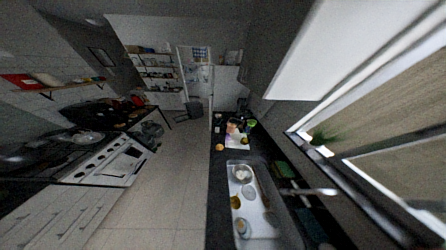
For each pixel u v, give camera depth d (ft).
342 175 1.291
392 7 0.750
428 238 0.800
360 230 1.046
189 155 4.959
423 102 2.332
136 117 3.799
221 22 5.184
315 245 1.185
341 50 0.978
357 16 0.790
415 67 2.445
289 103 2.107
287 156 2.094
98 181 2.456
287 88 1.338
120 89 9.505
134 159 3.335
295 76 1.200
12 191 1.563
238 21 5.147
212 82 3.815
